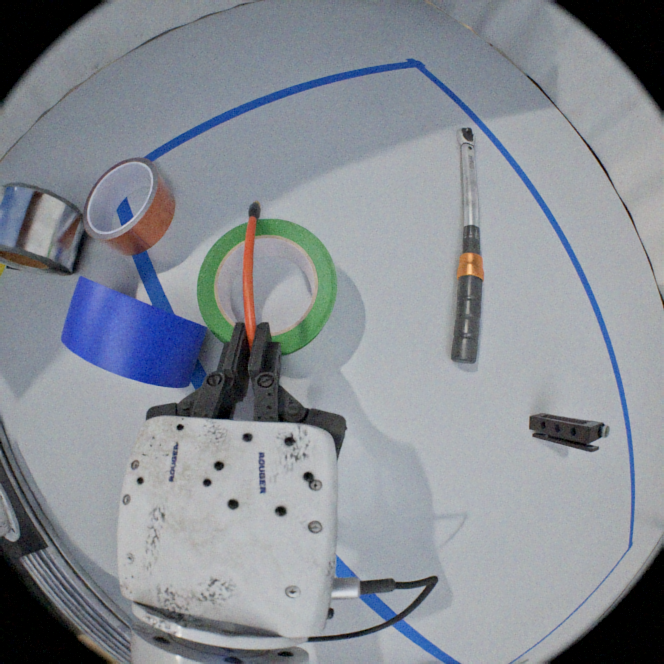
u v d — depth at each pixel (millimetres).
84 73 273
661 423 329
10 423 230
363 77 323
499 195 319
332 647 242
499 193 320
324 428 148
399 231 300
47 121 274
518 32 300
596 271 329
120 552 79
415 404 284
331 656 238
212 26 320
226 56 311
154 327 172
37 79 186
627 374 321
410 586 93
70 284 262
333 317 285
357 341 285
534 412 296
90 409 252
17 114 210
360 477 272
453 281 300
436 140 319
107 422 253
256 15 330
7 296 247
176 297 273
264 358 178
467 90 341
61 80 245
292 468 116
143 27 268
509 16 274
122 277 269
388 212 301
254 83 307
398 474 276
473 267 273
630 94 185
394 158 309
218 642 52
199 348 222
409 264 297
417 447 280
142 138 286
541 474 290
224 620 65
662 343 344
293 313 282
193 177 287
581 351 311
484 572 270
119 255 271
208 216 284
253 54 314
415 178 309
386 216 300
